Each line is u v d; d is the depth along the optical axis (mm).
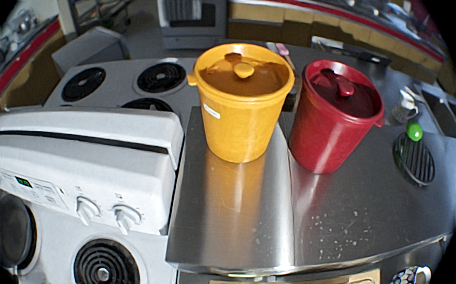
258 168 454
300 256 347
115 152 369
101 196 356
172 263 351
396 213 377
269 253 354
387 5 1946
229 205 408
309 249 354
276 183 434
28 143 358
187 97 789
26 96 1701
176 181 462
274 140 495
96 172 342
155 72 908
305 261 341
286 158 467
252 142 403
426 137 510
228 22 2109
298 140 423
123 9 3924
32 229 496
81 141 378
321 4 1794
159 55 2601
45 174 342
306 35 2117
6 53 1417
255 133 382
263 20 2050
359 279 388
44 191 381
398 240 339
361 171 445
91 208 367
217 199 415
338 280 395
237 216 396
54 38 1962
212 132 411
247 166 456
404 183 420
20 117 407
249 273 371
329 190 422
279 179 439
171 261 345
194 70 349
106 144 412
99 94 815
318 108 327
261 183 434
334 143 354
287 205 406
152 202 350
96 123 399
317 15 1896
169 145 401
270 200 413
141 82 854
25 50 1508
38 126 390
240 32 2195
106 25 2875
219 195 420
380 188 417
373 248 339
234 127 366
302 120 386
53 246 459
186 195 419
